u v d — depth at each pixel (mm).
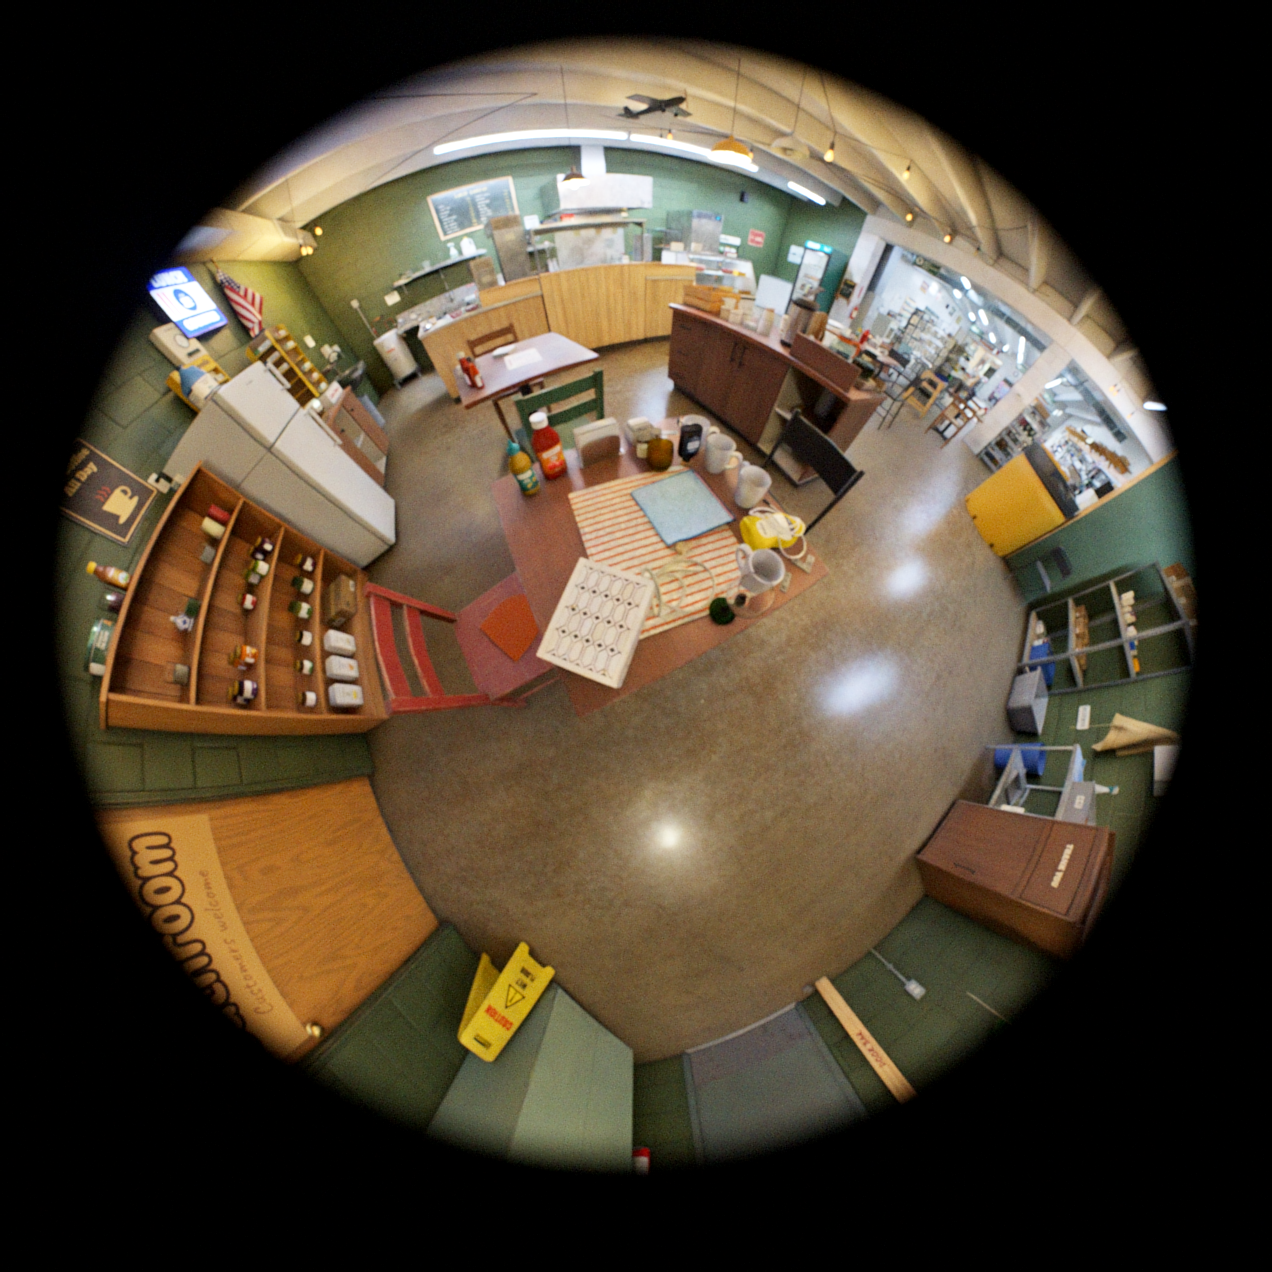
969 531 1568
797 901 788
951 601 1319
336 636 1091
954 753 941
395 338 2087
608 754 1149
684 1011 514
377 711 1135
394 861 823
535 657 862
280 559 894
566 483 726
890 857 784
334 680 1093
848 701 1164
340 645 1098
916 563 1437
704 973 648
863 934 586
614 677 424
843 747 1082
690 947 738
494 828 1012
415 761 1116
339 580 1243
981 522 1508
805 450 815
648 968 688
